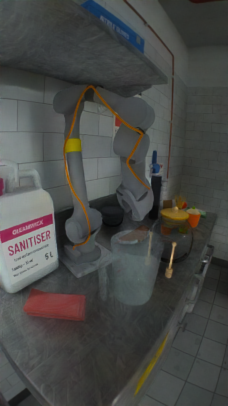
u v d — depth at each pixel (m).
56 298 0.382
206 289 1.649
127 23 0.789
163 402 0.707
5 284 0.378
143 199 0.536
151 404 0.701
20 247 0.395
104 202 0.925
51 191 0.674
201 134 1.857
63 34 0.296
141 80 0.581
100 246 0.635
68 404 0.184
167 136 1.520
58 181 0.693
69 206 0.767
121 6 0.713
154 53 1.089
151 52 1.054
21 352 0.256
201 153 1.907
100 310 0.383
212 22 1.117
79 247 0.545
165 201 1.082
